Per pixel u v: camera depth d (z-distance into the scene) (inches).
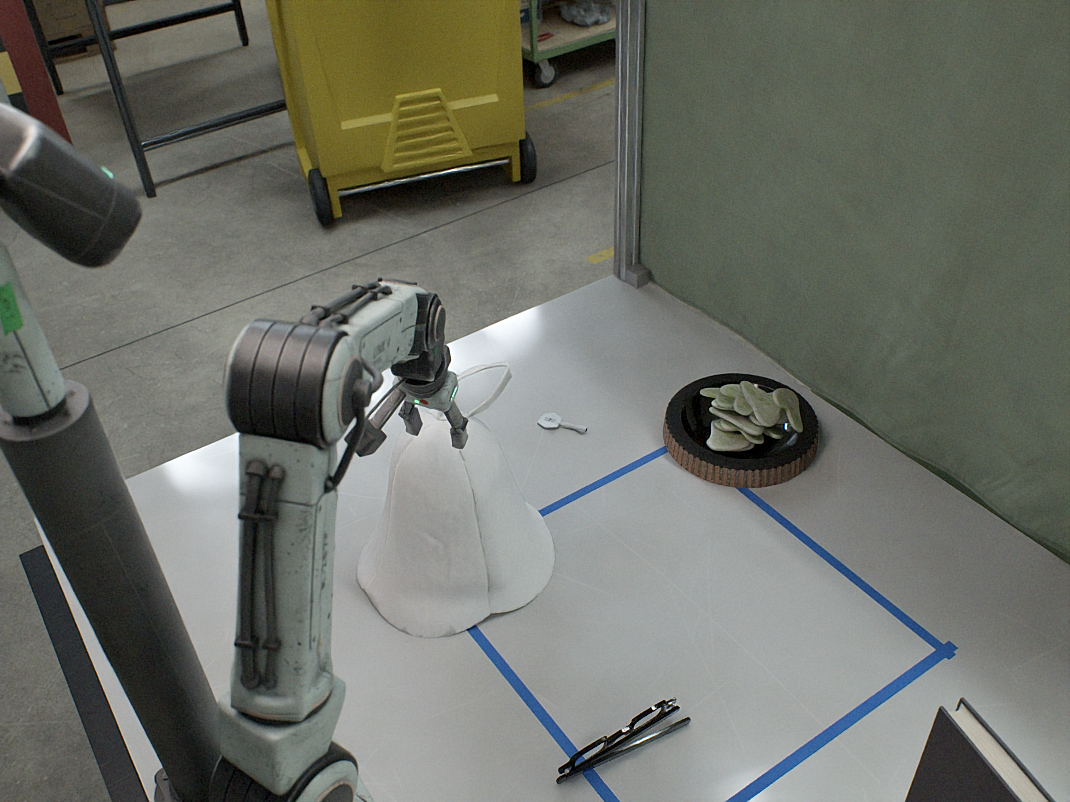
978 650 42.56
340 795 26.03
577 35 177.33
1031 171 40.29
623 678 42.32
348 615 45.60
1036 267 41.83
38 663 87.78
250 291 132.61
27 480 21.68
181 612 46.19
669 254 62.71
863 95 45.62
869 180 47.40
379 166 140.74
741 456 51.93
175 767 28.80
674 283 63.52
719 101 53.78
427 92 136.63
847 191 48.66
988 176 41.77
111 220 19.68
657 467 52.11
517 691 42.07
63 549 23.04
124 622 24.72
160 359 121.79
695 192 58.35
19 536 99.83
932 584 45.38
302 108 142.33
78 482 21.95
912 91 43.61
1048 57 37.81
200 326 126.85
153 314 129.48
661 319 62.29
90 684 43.51
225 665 43.80
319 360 21.27
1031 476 45.96
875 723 40.14
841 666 42.27
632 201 62.73
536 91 179.09
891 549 47.09
